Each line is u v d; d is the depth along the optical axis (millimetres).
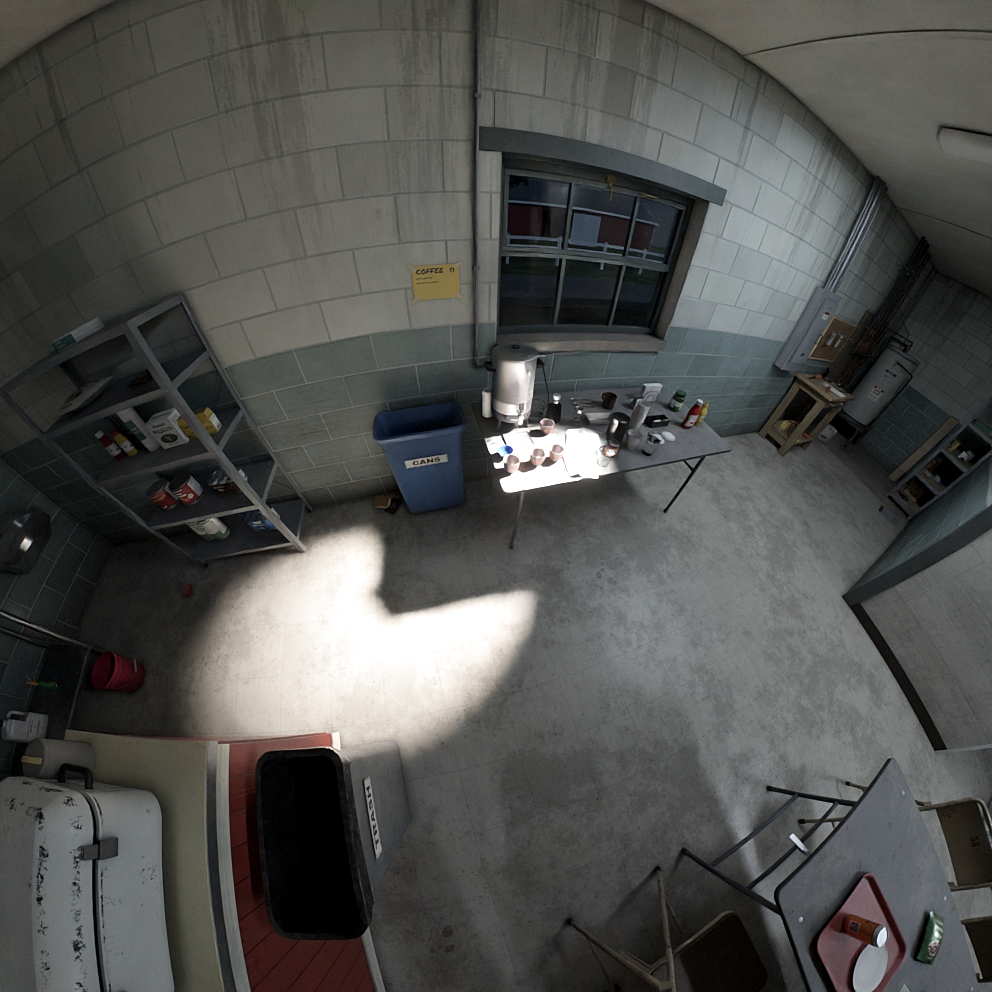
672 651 1432
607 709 1246
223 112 421
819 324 1681
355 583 1669
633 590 1697
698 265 1324
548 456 1407
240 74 351
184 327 903
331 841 581
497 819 910
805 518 2097
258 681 1212
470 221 997
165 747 396
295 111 513
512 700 1285
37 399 694
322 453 1706
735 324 1704
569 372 1752
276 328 1088
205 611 1416
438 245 1045
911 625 1029
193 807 328
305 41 345
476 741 1148
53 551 1041
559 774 1046
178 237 652
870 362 2535
